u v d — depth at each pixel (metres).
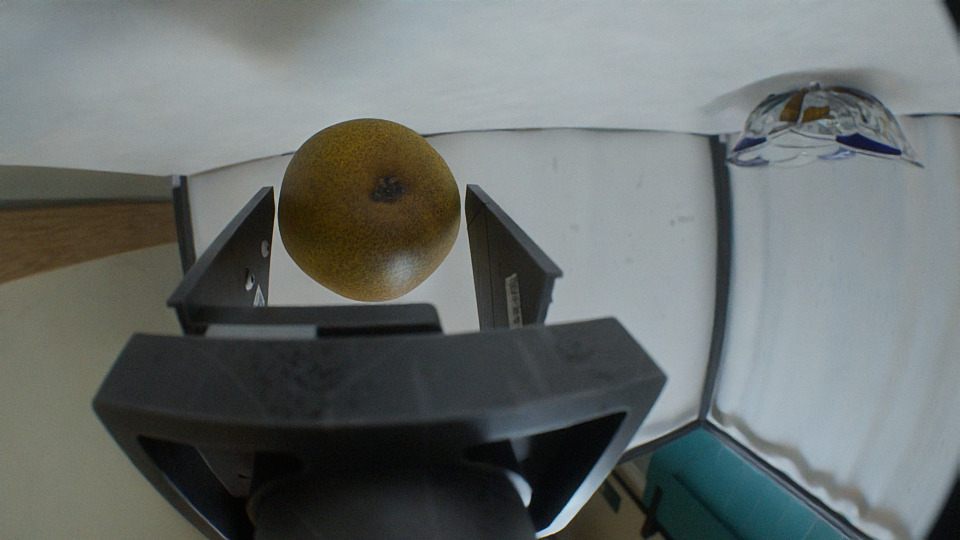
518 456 0.077
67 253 0.408
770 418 0.449
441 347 0.057
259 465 0.051
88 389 0.419
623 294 0.600
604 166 0.570
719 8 0.121
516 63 0.239
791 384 0.410
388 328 0.067
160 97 0.169
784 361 0.433
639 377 0.051
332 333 0.065
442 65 0.234
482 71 0.254
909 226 0.161
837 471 0.245
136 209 0.661
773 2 0.094
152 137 0.236
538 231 0.561
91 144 0.187
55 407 0.309
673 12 0.139
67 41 0.067
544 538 1.789
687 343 0.618
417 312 0.071
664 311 0.606
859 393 0.247
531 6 0.152
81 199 0.468
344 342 0.056
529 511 0.085
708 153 0.589
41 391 0.284
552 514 0.077
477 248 0.130
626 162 0.571
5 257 0.237
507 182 0.530
